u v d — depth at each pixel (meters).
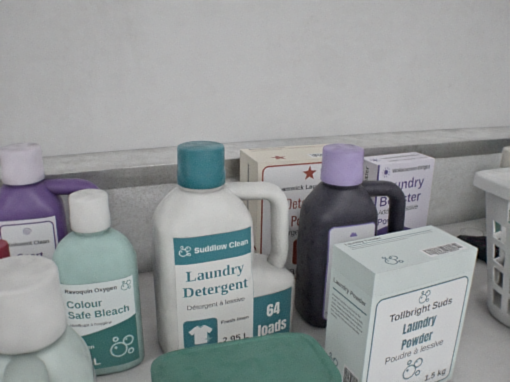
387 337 0.581
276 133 1.121
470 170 1.206
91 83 0.940
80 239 0.605
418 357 0.619
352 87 1.160
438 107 1.274
